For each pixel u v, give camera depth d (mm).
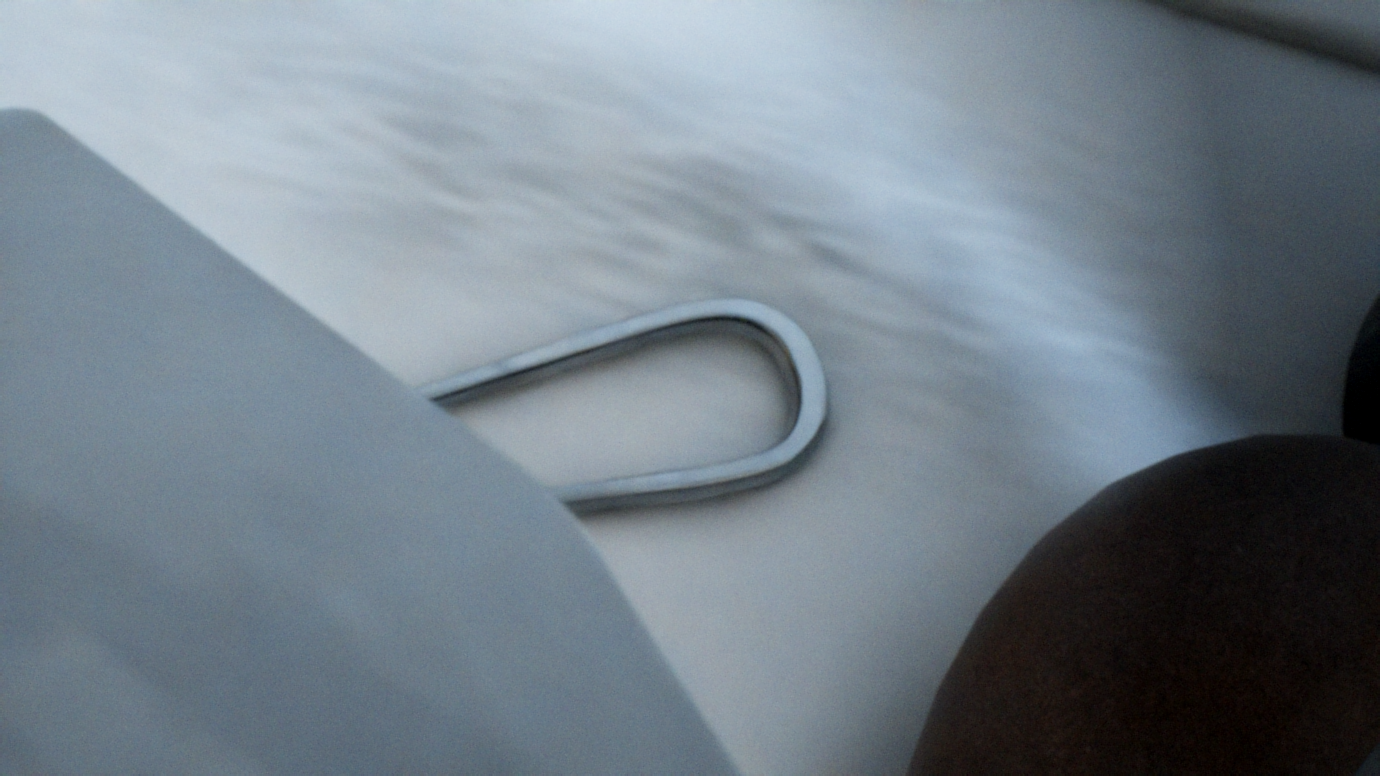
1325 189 355
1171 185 354
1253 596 273
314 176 348
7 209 86
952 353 344
